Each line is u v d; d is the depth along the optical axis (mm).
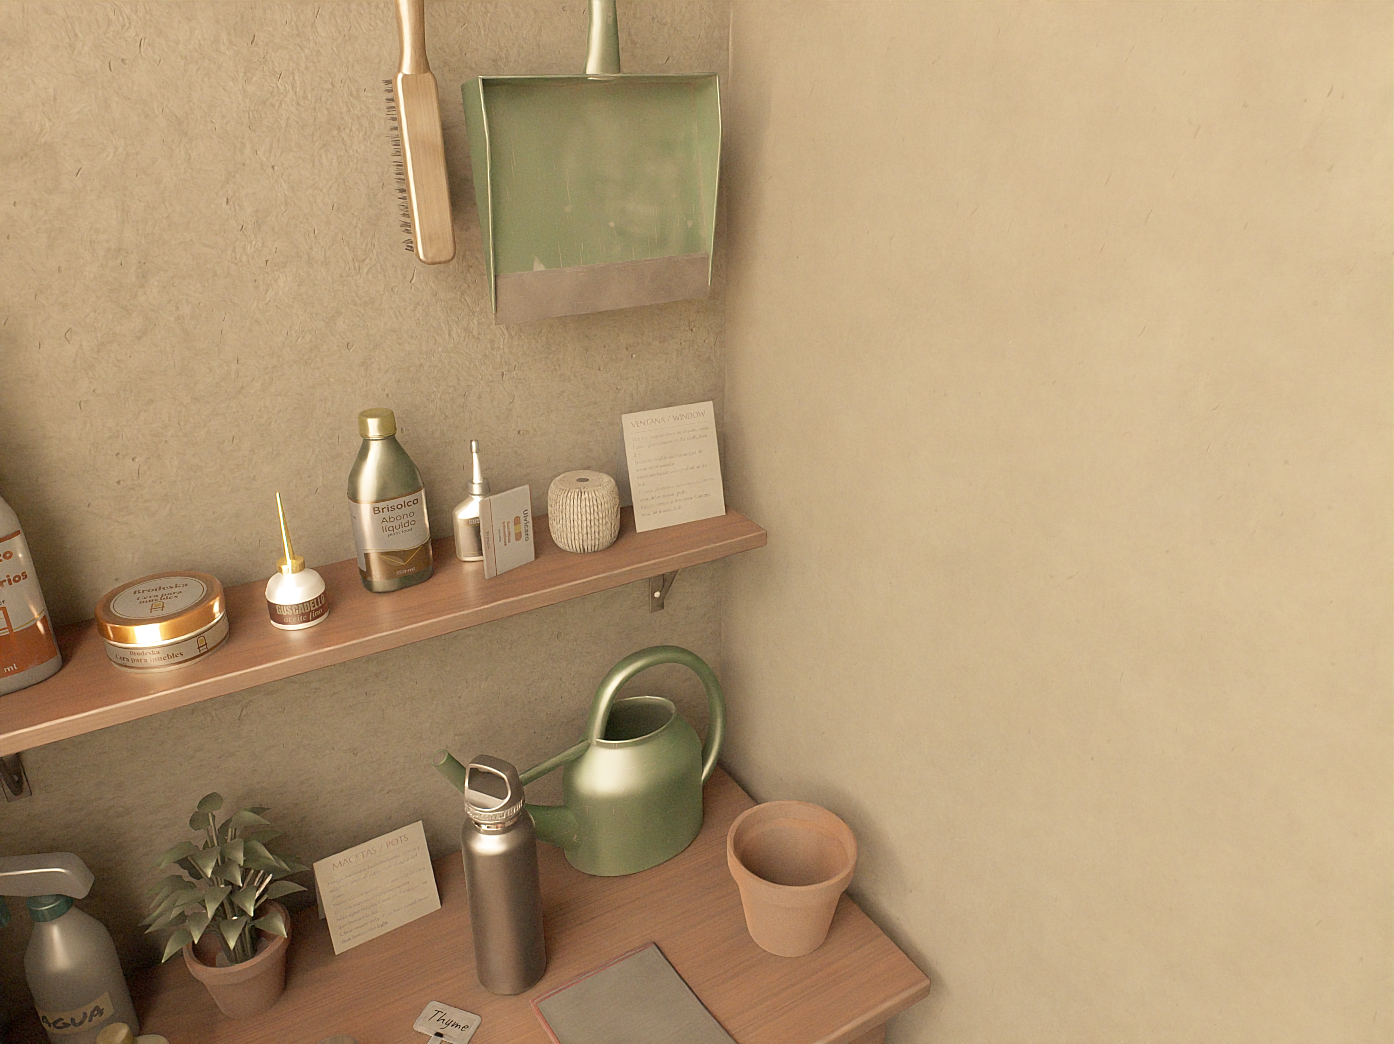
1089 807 890
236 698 1070
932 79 861
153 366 916
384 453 961
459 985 1085
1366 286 609
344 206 951
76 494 921
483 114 888
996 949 1040
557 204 984
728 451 1276
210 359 939
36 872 912
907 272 937
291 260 944
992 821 1003
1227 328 688
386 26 915
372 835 1220
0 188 813
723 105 1114
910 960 1116
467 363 1068
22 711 829
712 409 1157
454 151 984
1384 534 631
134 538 960
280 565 933
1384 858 676
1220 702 756
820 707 1224
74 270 859
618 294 1037
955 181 864
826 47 964
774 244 1101
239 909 1014
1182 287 710
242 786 1109
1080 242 772
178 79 848
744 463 1250
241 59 866
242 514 1004
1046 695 904
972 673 981
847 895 1202
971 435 913
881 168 936
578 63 1015
